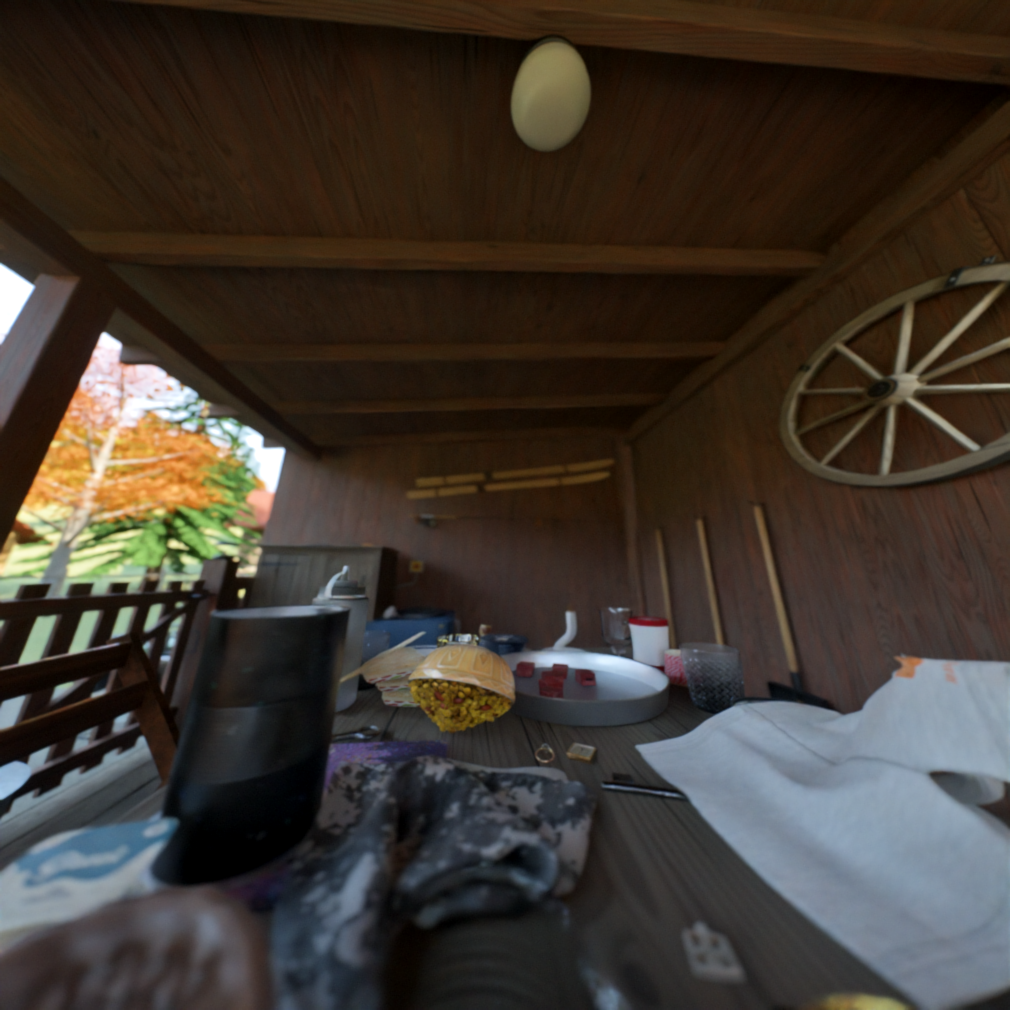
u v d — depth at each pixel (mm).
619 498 3055
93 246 1145
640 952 178
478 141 1006
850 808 249
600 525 2961
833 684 1366
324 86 871
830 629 1386
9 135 915
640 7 750
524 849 229
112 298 1204
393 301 1562
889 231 1197
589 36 760
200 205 1115
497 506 2931
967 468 972
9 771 722
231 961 130
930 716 260
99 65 808
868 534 1270
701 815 280
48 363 1024
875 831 236
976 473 1005
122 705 612
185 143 959
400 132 972
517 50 836
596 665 699
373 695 546
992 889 202
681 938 185
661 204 1227
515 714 477
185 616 1660
